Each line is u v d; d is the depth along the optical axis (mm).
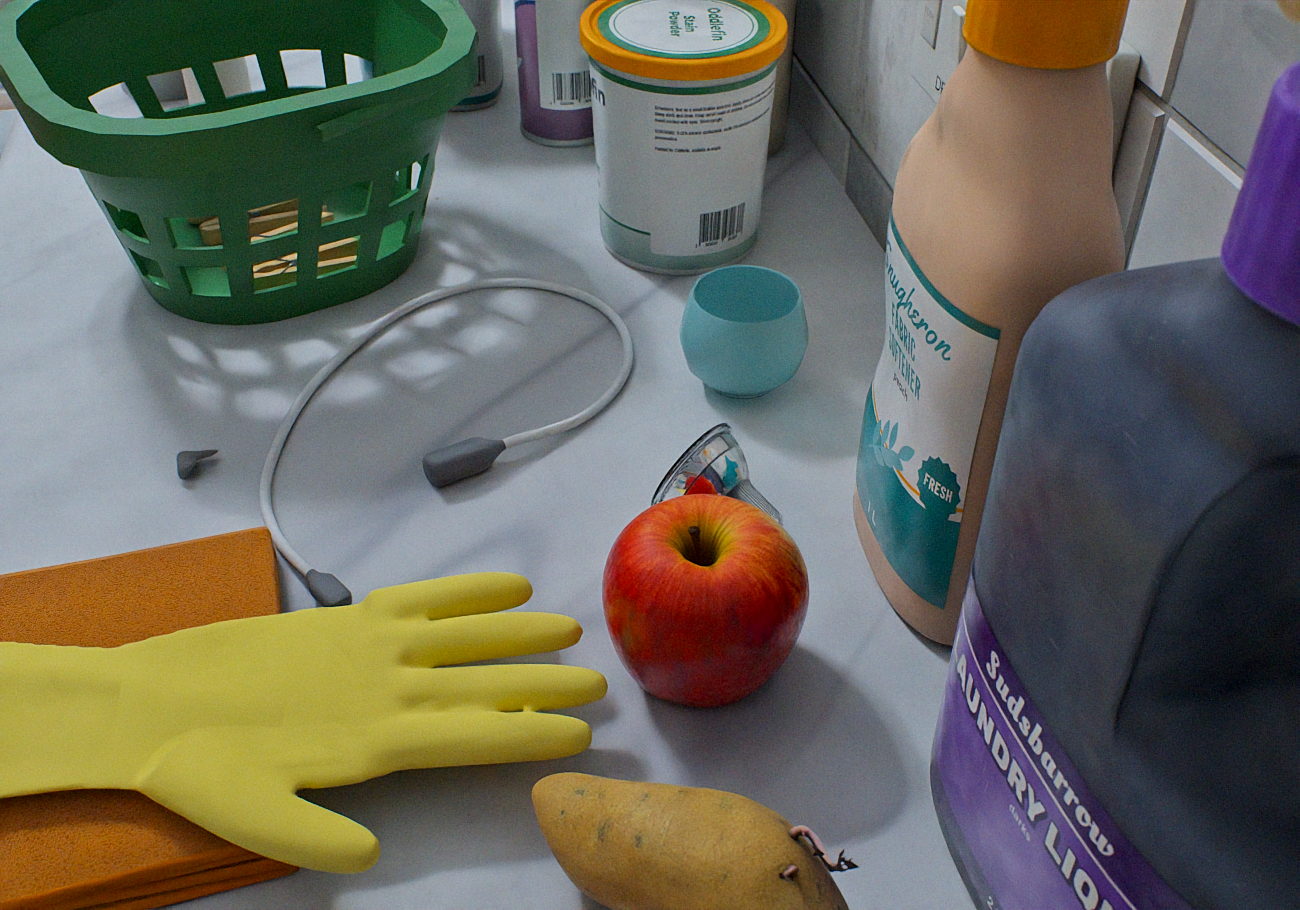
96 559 547
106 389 660
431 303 726
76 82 734
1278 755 334
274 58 797
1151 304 319
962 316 447
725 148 704
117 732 466
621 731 501
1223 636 322
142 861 437
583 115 861
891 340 516
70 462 616
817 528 591
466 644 496
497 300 729
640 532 488
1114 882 351
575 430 642
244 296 689
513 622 503
